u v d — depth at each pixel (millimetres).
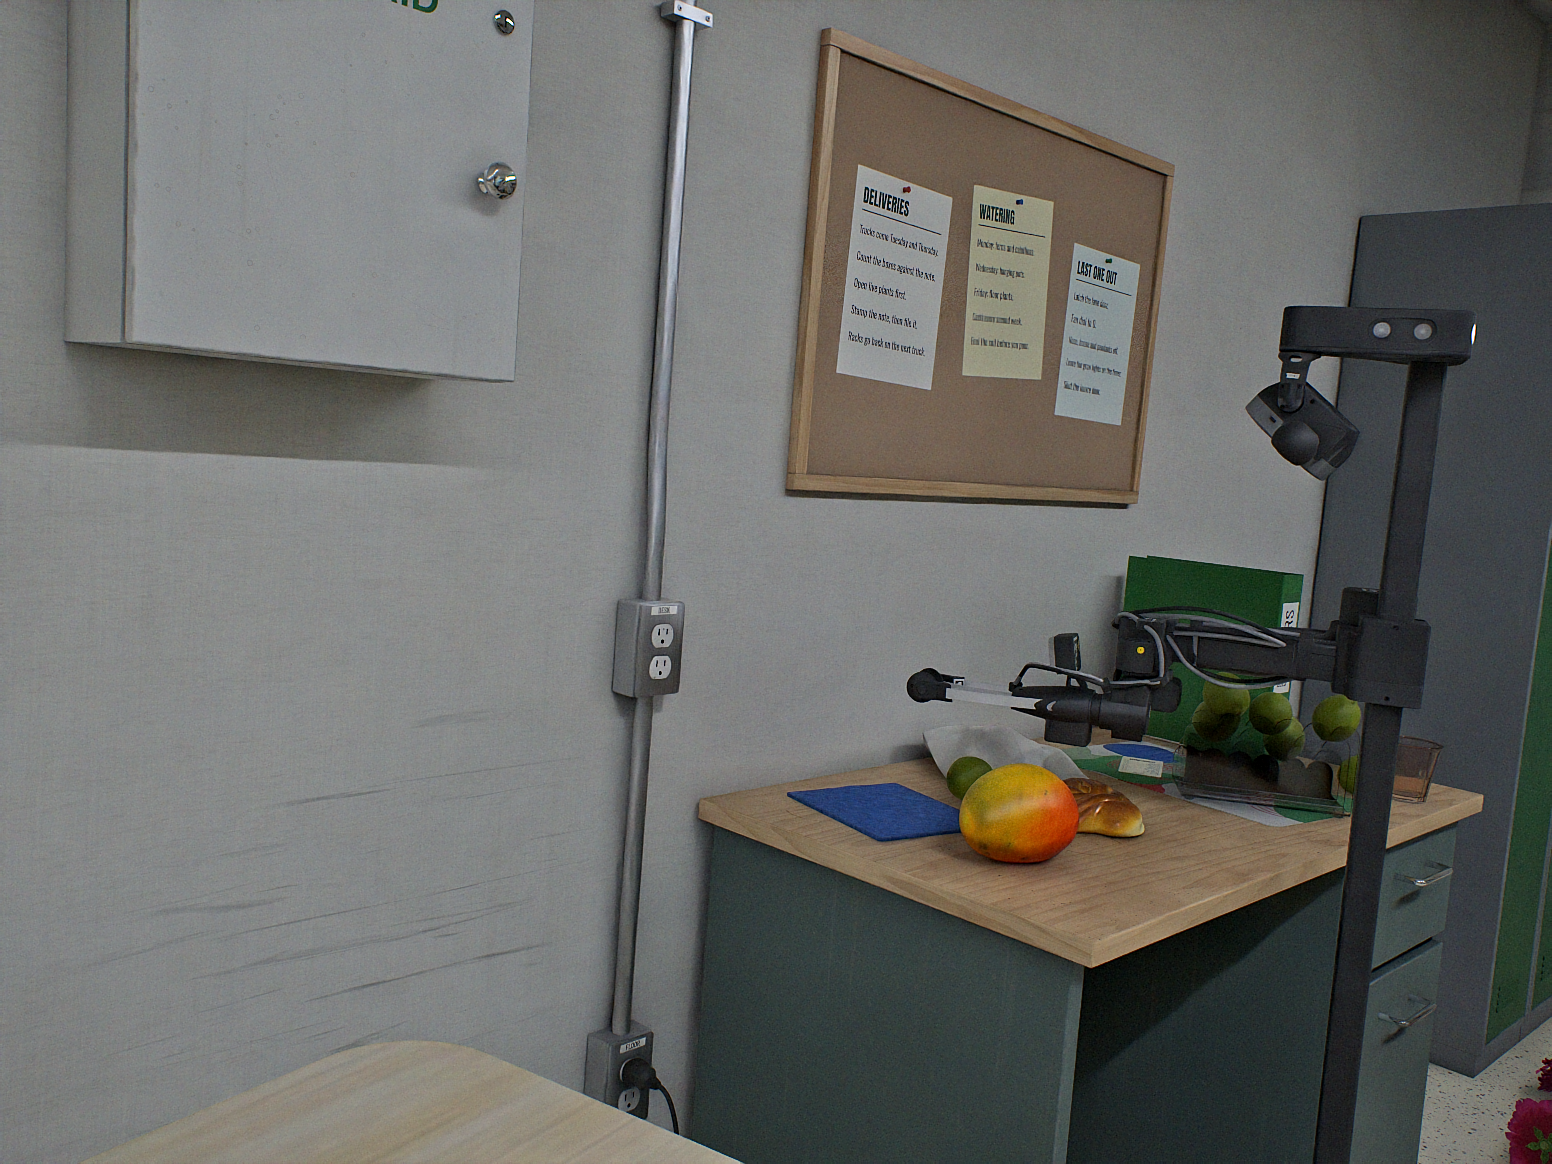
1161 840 1746
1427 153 3205
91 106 1116
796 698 1896
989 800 1555
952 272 2002
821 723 1940
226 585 1302
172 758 1287
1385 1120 2094
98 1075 1278
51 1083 1250
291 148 1142
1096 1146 2199
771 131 1726
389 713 1443
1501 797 2807
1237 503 2764
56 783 1218
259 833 1358
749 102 1694
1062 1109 1411
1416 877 2063
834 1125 1630
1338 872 1915
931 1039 1523
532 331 1509
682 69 1585
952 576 2117
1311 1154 1952
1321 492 3042
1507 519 2790
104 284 1106
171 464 1252
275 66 1125
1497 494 2802
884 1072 1573
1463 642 2852
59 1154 1264
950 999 1503
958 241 2002
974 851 1630
